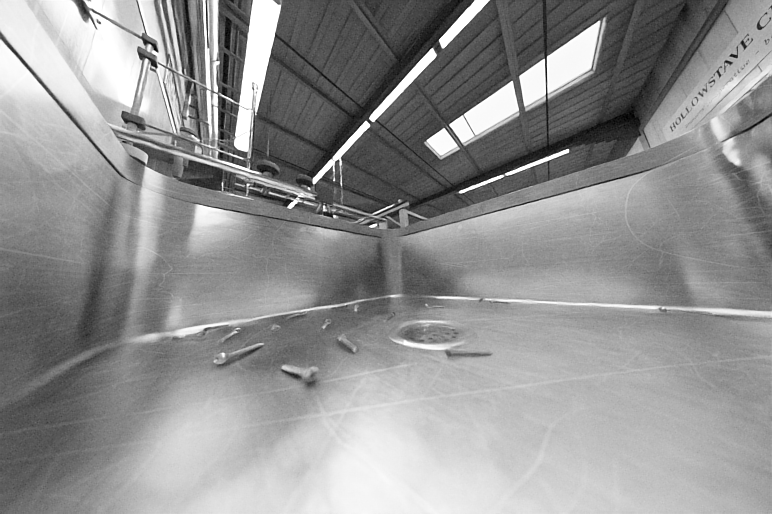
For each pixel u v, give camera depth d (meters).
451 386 0.073
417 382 0.077
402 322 0.173
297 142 4.402
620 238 0.202
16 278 0.081
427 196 7.803
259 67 1.161
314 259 0.310
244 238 0.243
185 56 1.119
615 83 3.348
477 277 0.310
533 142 4.810
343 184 6.459
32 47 0.079
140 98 0.407
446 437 0.050
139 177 0.172
